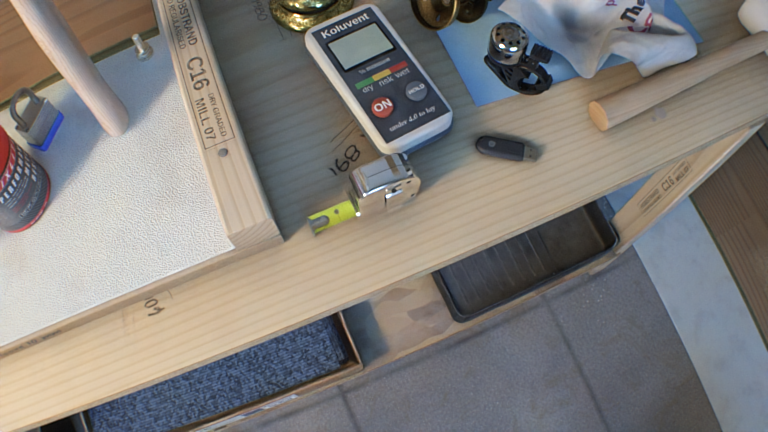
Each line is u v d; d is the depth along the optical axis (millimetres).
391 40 514
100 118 456
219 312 455
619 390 1187
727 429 1137
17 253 450
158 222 461
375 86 495
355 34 516
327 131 515
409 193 470
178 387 972
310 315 455
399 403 1185
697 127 520
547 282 1077
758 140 1412
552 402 1181
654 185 908
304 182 497
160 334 447
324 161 504
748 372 1185
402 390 1195
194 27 492
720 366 1194
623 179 498
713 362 1199
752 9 534
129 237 456
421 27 559
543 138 513
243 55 547
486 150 499
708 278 1275
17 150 417
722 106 530
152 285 444
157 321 451
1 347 421
